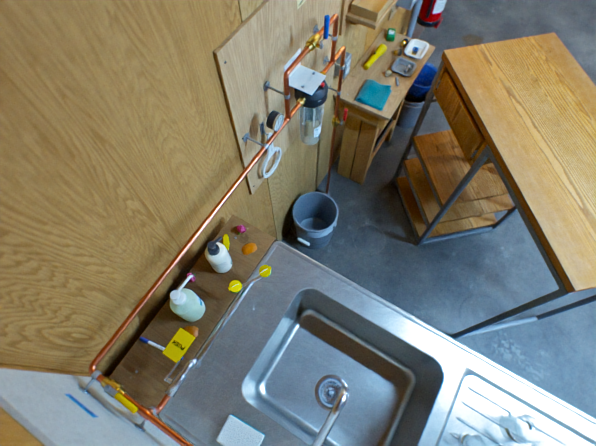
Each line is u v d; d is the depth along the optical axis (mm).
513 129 1337
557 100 1394
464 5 3157
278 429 1006
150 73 722
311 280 1188
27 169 593
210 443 994
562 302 2039
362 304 1152
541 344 1944
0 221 595
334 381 1290
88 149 679
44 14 508
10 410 587
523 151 1294
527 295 2058
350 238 2225
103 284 908
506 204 2023
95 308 926
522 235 2217
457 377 1056
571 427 998
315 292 1198
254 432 978
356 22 1409
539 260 2147
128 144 760
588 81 1434
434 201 2038
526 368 1894
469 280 2101
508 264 2139
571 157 1280
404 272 2127
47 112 578
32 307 742
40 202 643
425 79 2516
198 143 978
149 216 941
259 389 1258
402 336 1108
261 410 1043
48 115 581
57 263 744
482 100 1400
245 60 965
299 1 1062
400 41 1931
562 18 3066
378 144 2257
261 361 1153
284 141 1474
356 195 2355
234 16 862
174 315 1145
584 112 1367
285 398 1254
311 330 1351
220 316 1141
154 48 702
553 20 3057
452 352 1086
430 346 1094
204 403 1037
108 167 742
